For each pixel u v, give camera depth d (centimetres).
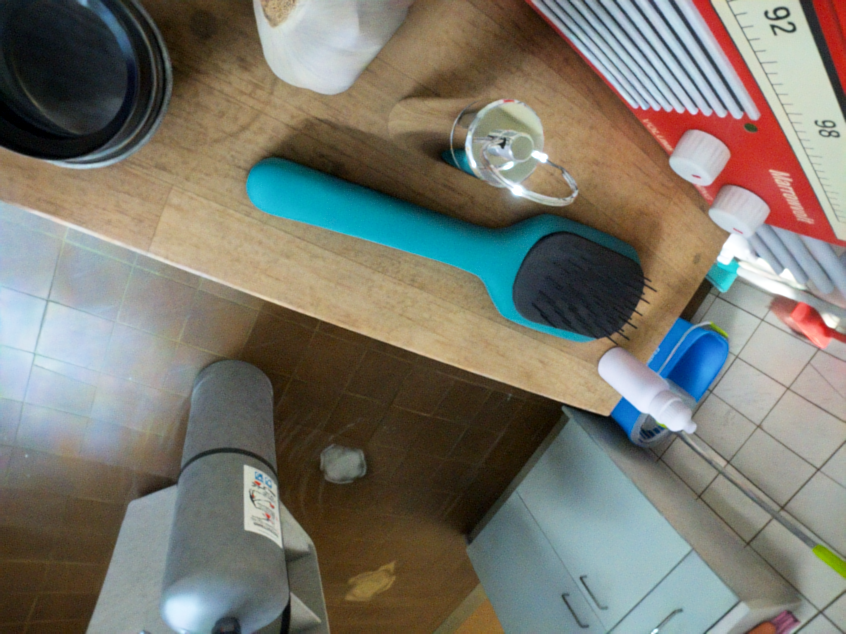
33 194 14.8
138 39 11.4
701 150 17.7
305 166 17.2
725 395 139.8
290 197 16.8
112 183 15.7
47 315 88.1
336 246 19.9
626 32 14.7
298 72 13.1
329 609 171.3
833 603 99.0
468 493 162.2
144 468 113.4
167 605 56.8
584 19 15.5
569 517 134.7
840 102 11.2
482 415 145.2
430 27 16.9
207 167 16.7
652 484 128.6
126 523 104.5
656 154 23.3
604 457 132.6
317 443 128.6
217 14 14.4
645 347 30.3
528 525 146.9
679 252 27.3
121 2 11.3
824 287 64.6
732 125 15.9
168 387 105.6
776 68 11.5
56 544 114.8
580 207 23.2
